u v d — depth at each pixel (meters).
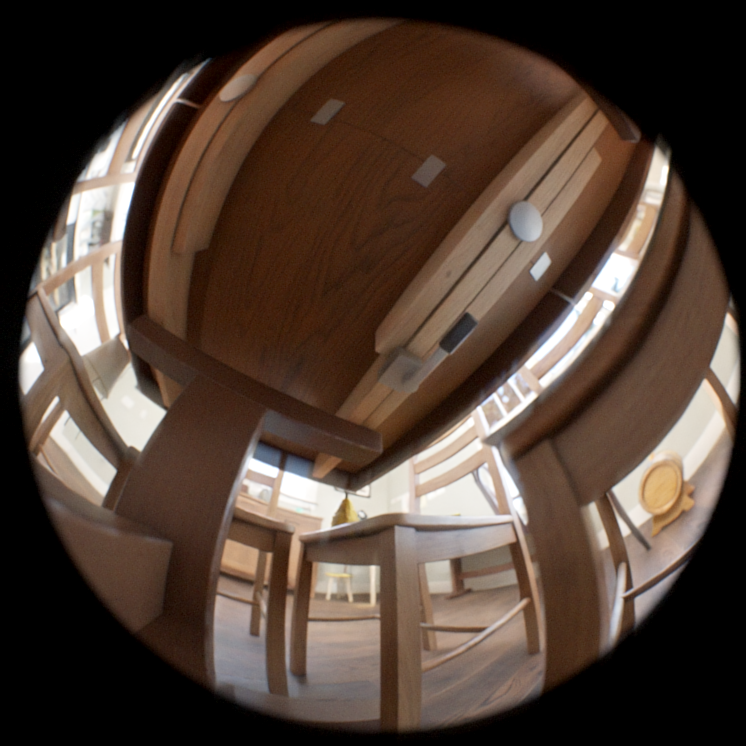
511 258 0.225
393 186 0.226
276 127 0.131
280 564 0.255
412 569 0.176
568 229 0.225
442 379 0.457
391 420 0.541
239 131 0.095
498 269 0.240
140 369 0.354
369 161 0.197
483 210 0.192
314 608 0.713
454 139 0.161
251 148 0.149
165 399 0.395
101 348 0.159
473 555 1.274
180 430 0.190
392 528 0.216
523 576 0.245
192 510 0.139
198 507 0.147
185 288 0.278
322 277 0.317
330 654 0.199
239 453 0.232
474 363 0.431
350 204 0.244
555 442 0.099
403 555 0.187
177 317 0.294
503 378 0.363
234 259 0.278
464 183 0.214
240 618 0.273
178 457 0.167
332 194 0.231
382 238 0.280
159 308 0.235
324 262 0.301
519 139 0.131
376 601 1.081
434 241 0.282
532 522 0.079
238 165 0.160
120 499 0.070
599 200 0.151
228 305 0.331
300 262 0.298
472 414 0.722
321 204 0.240
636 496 0.411
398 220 0.262
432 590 1.290
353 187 0.226
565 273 0.277
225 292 0.314
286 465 0.603
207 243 0.238
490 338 0.392
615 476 0.051
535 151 0.109
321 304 0.347
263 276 0.306
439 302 0.282
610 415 0.069
